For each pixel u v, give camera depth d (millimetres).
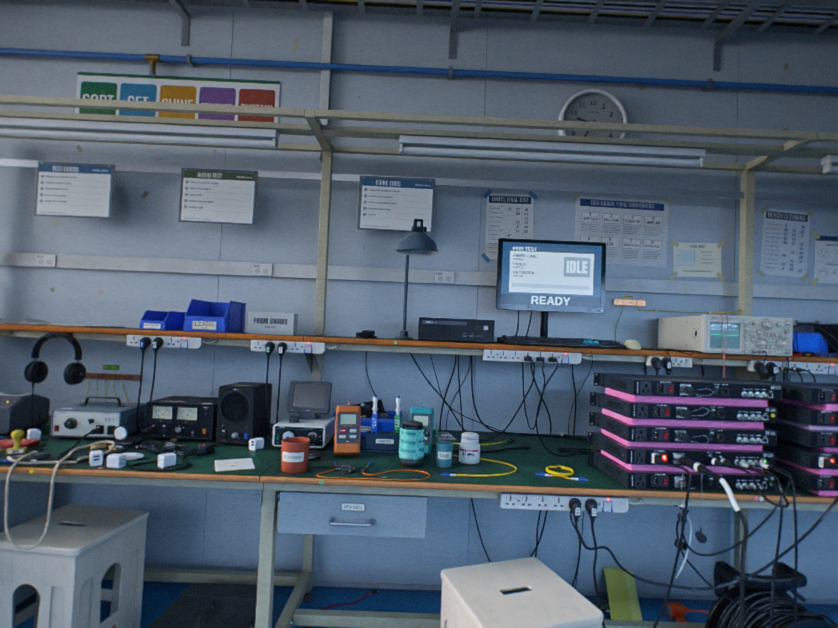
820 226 2148
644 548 2090
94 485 2071
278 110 1692
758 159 1960
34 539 1437
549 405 2106
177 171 2015
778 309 2133
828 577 2095
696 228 2141
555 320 2119
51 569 1397
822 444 1350
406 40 2155
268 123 1801
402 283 2117
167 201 2117
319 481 1314
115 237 2109
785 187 2152
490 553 2081
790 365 1755
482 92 2151
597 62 2162
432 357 2107
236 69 2141
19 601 1779
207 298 2105
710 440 1368
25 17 2138
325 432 1625
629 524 2092
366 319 2110
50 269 2101
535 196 2136
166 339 1732
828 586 2093
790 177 2154
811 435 1352
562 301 1953
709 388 1368
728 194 2039
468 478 1376
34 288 2097
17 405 1670
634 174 2146
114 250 2107
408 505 1356
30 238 2104
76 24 2140
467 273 2104
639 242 2135
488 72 2106
